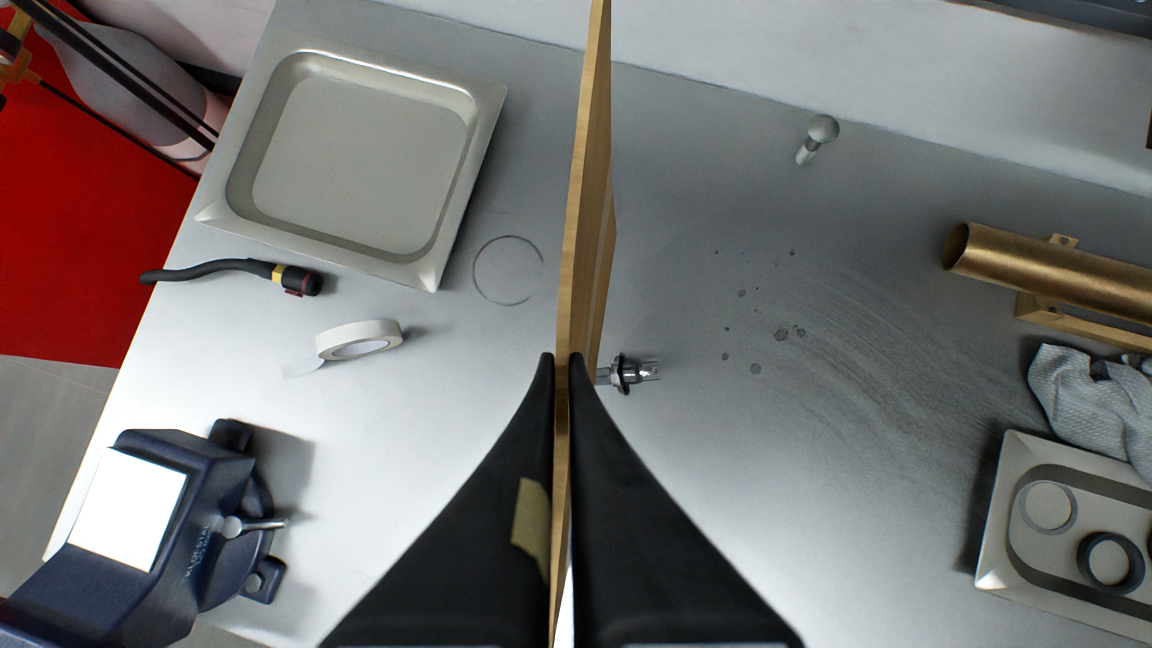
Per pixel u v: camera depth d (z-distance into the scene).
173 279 0.668
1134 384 0.548
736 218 0.665
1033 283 0.582
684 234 0.665
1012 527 0.591
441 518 0.079
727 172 0.674
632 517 0.079
